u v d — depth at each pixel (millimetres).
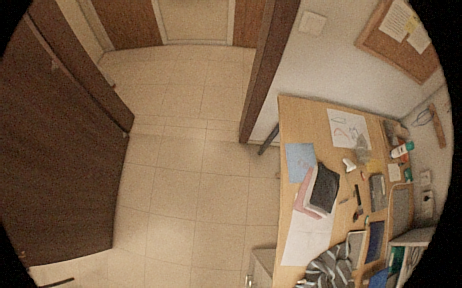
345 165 642
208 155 1439
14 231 252
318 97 782
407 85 478
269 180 1361
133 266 1058
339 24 384
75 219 738
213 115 1580
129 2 1301
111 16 1432
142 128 1530
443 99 316
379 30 318
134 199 1285
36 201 452
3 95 244
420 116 547
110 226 1131
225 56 1886
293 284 461
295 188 611
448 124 291
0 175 243
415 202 518
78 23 1282
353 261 466
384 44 356
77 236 721
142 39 1862
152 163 1406
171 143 1476
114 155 1245
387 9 229
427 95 443
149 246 1141
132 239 1153
